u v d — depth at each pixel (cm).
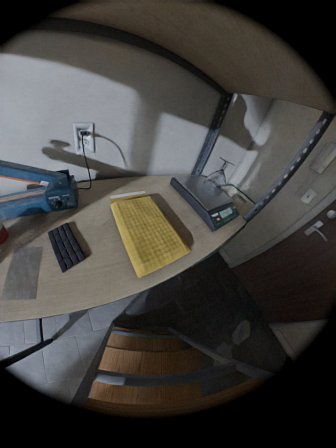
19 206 20.9
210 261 114.4
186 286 90.8
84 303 14.7
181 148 51.4
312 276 31.9
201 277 99.0
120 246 25.4
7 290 10.6
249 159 77.3
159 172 57.6
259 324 55.2
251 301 75.6
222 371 11.1
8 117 15.0
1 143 17.8
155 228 29.1
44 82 14.5
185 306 76.1
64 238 22.7
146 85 25.8
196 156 59.3
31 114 18.3
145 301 77.1
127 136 37.7
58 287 15.2
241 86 23.1
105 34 10.8
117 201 36.8
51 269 17.3
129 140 39.2
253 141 68.9
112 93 24.7
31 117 18.8
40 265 16.9
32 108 17.4
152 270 21.3
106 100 25.6
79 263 20.1
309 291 30.9
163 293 84.3
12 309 8.9
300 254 43.3
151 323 63.4
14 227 20.6
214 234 33.0
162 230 28.9
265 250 71.8
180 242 27.0
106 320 60.0
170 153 51.3
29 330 35.5
